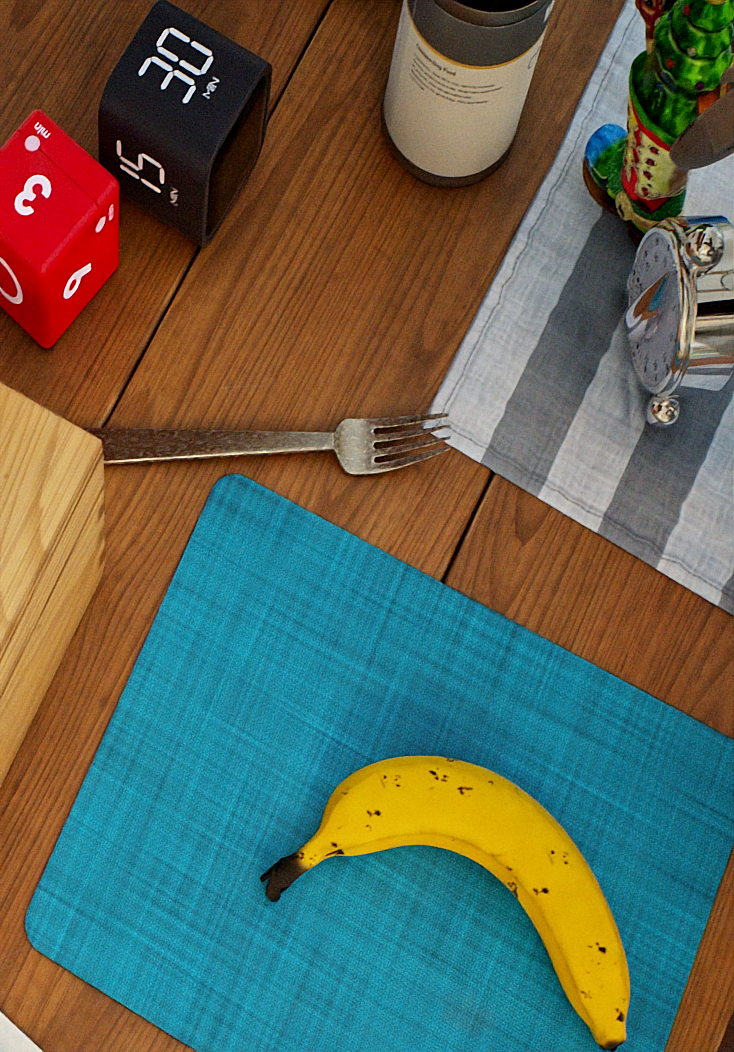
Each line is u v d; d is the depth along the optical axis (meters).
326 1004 0.725
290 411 0.808
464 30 0.747
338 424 0.804
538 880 0.699
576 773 0.745
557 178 0.831
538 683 0.758
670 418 0.776
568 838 0.704
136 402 0.816
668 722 0.748
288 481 0.798
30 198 0.783
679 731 0.747
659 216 0.787
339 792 0.730
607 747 0.747
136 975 0.736
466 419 0.798
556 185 0.830
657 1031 0.711
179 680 0.773
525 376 0.802
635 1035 0.711
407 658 0.767
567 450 0.790
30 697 0.747
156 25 0.797
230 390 0.814
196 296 0.830
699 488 0.779
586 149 0.819
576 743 0.749
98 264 0.813
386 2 0.870
